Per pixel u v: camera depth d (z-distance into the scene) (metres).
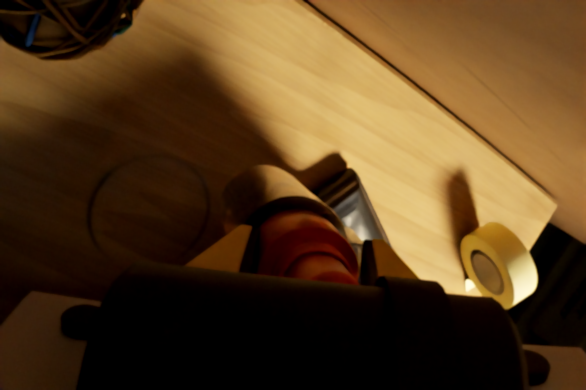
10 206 0.285
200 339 0.055
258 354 0.055
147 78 0.292
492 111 0.301
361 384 0.053
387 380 0.053
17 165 0.280
